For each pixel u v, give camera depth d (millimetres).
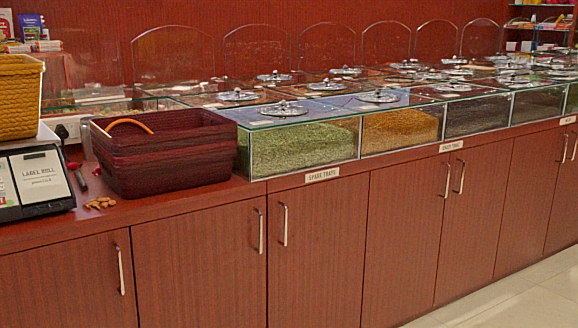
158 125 1558
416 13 5905
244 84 2139
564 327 2123
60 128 1631
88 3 3948
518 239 2396
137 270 1333
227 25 4638
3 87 1215
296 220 1593
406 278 1991
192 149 1366
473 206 2115
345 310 1839
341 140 1640
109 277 1294
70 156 1698
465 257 2185
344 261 1766
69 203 1236
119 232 1277
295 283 1664
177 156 1349
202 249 1428
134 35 4205
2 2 3635
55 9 3833
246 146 1489
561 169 2445
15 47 3216
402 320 2116
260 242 1488
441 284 2138
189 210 1371
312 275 1697
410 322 2150
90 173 1536
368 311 1915
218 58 4676
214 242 1444
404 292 2008
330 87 2043
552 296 2345
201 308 1480
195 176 1408
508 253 2379
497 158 2118
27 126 1281
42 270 1195
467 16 6407
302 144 1559
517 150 2186
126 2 4101
